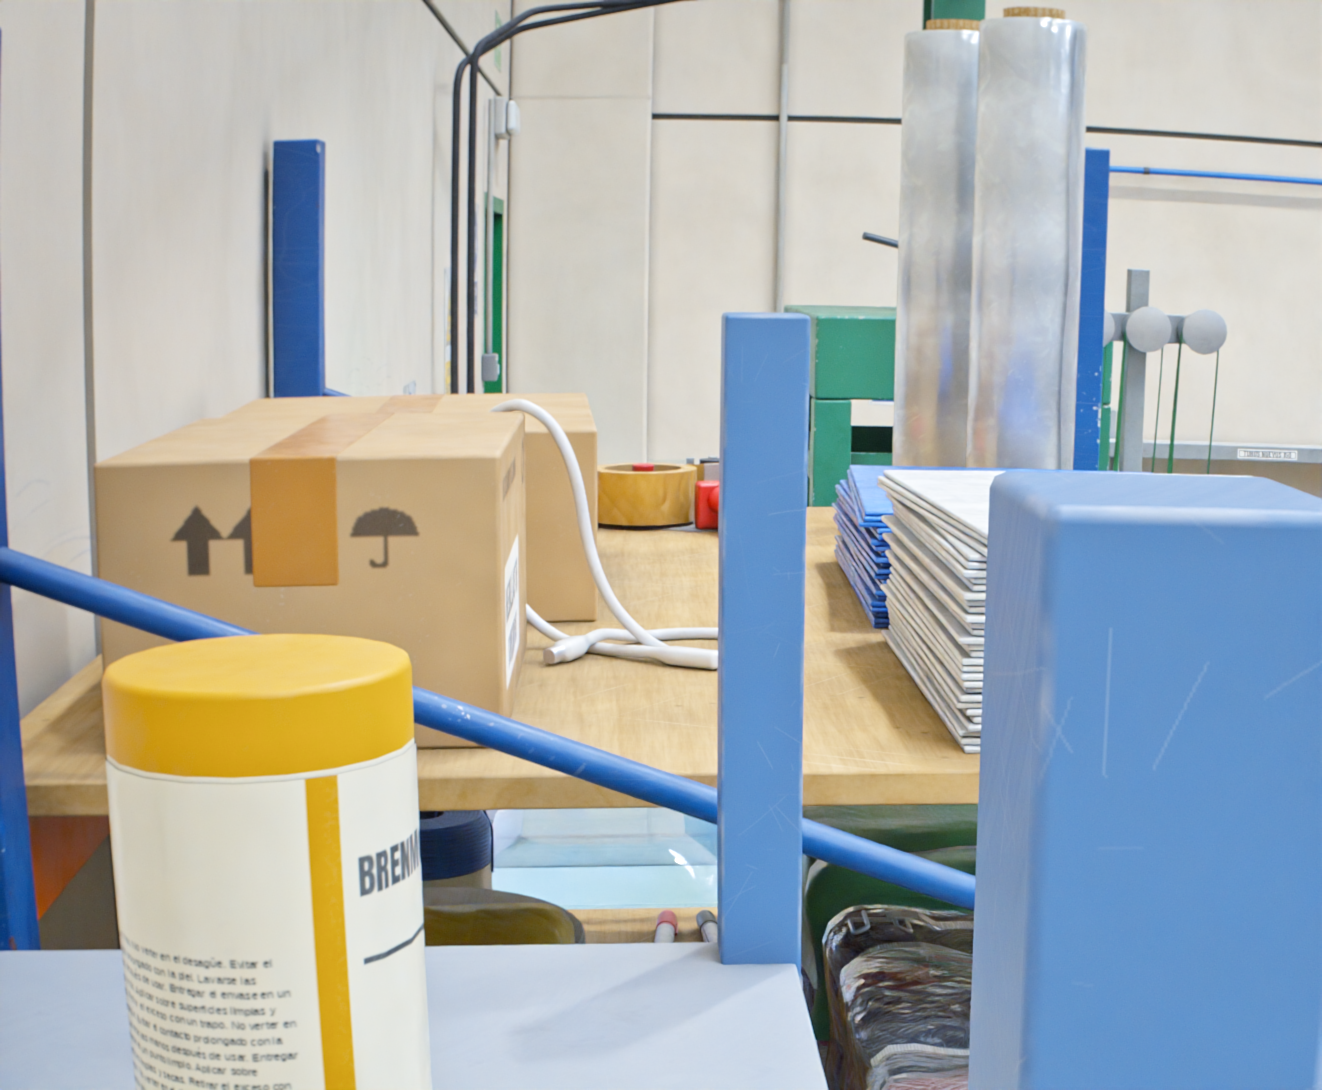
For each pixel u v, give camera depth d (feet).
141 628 3.240
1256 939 0.745
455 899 6.198
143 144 4.861
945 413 6.591
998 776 0.784
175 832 1.085
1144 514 0.696
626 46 21.015
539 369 21.885
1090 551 0.696
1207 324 13.397
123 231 4.716
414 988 1.186
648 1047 2.699
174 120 5.201
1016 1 22.992
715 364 23.738
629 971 2.977
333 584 3.557
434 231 13.082
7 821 3.260
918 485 4.370
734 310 23.589
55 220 4.094
